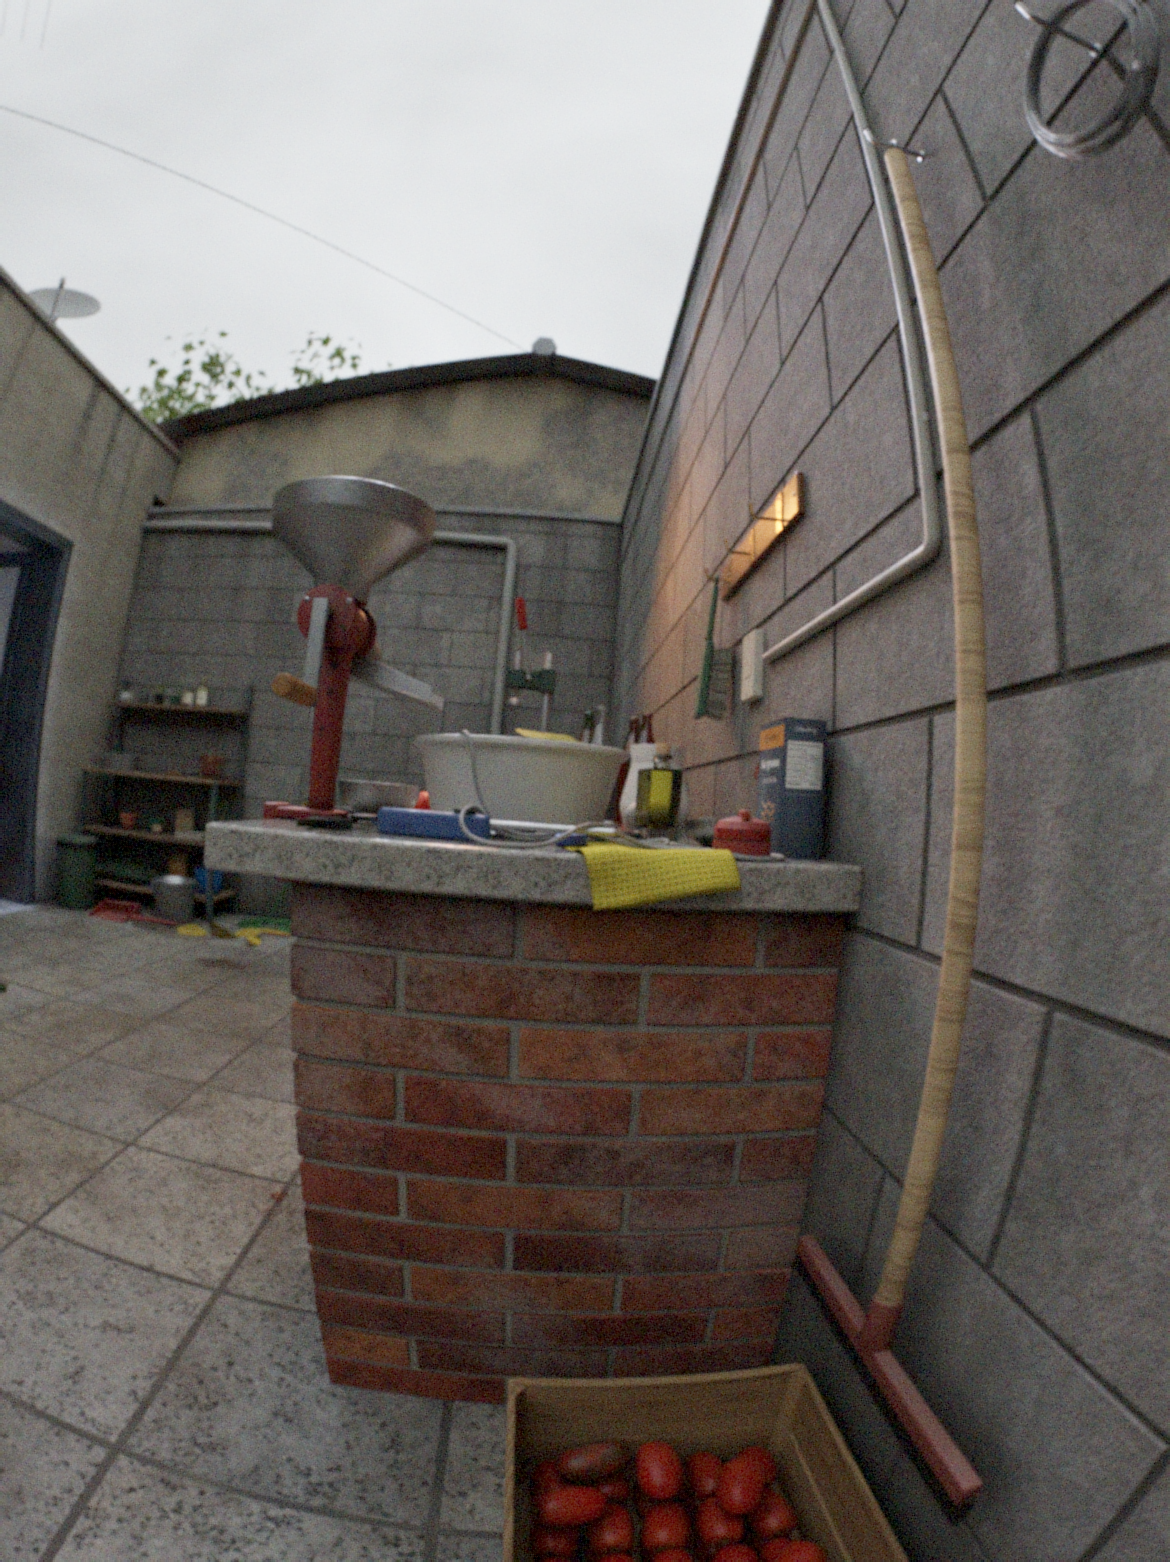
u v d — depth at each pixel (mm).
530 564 4203
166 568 3991
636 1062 716
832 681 839
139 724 3908
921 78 477
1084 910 370
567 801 962
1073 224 331
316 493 801
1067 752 403
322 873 663
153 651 3949
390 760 4048
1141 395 309
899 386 647
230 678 3988
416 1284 671
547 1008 713
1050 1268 309
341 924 699
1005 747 477
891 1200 534
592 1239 695
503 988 710
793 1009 735
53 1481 279
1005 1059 424
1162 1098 269
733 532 1393
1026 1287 323
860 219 700
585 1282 689
